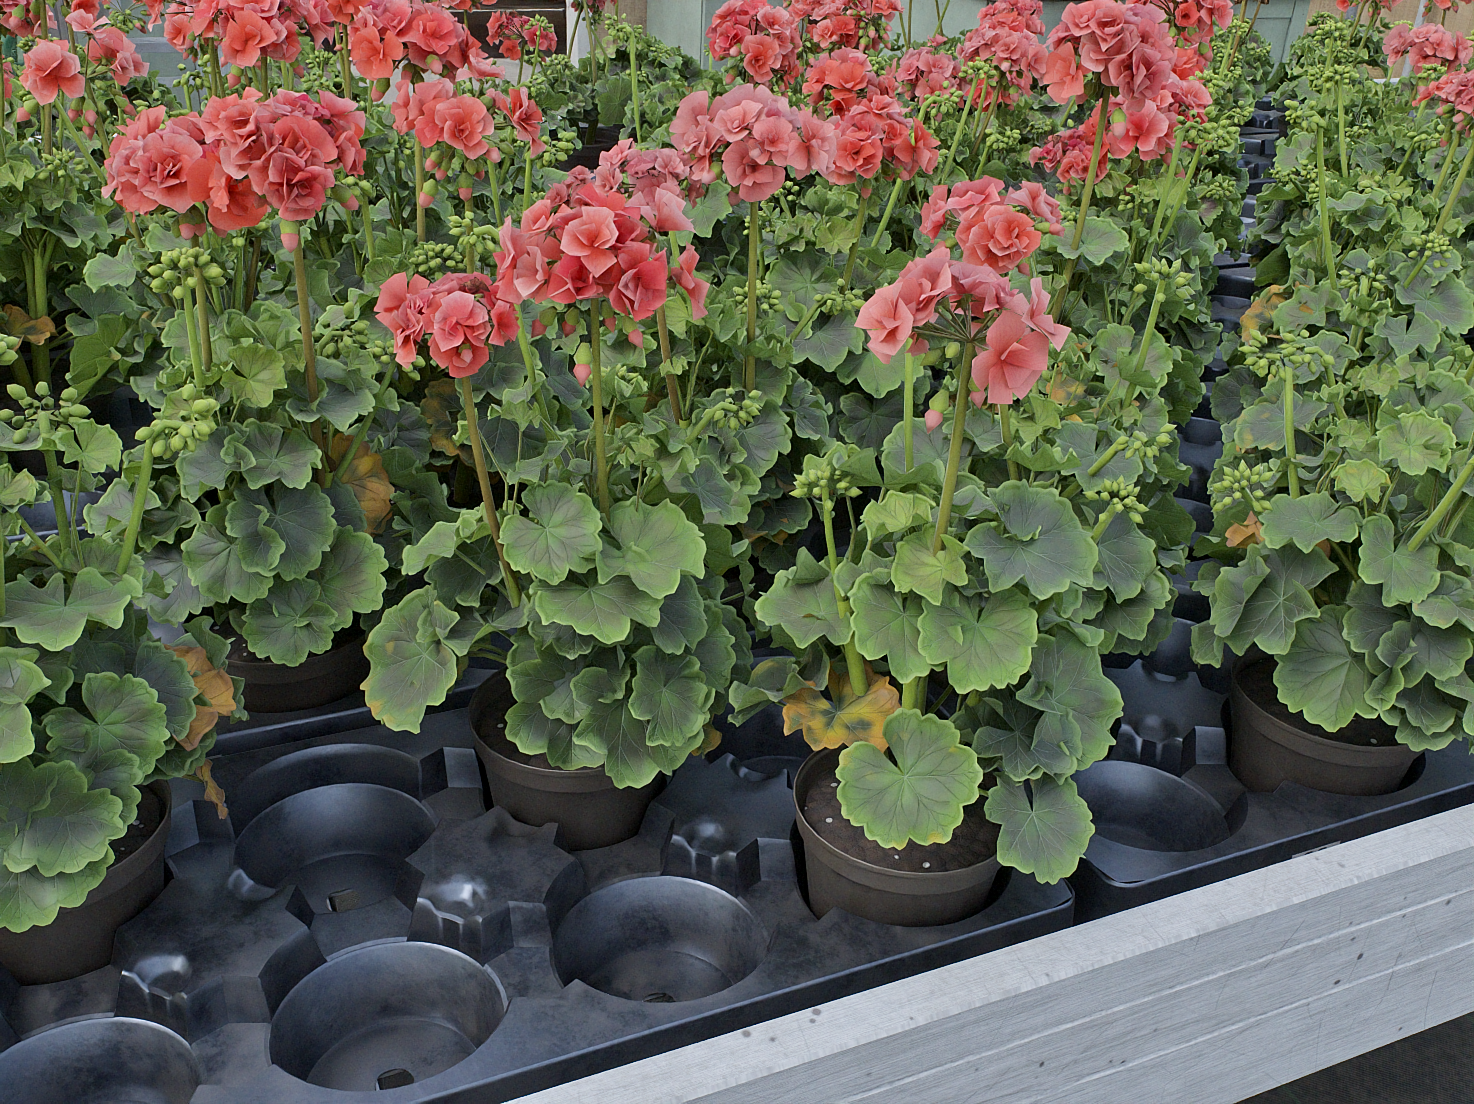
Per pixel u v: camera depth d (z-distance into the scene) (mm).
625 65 2068
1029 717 656
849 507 660
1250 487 921
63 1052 638
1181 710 855
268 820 773
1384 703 724
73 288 1080
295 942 659
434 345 601
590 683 672
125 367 1007
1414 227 1020
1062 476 793
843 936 674
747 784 773
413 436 905
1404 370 894
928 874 666
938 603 591
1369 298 923
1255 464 953
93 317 1089
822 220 1063
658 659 686
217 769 763
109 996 650
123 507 772
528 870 704
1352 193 1084
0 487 587
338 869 789
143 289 1204
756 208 795
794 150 743
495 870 703
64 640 571
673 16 5796
